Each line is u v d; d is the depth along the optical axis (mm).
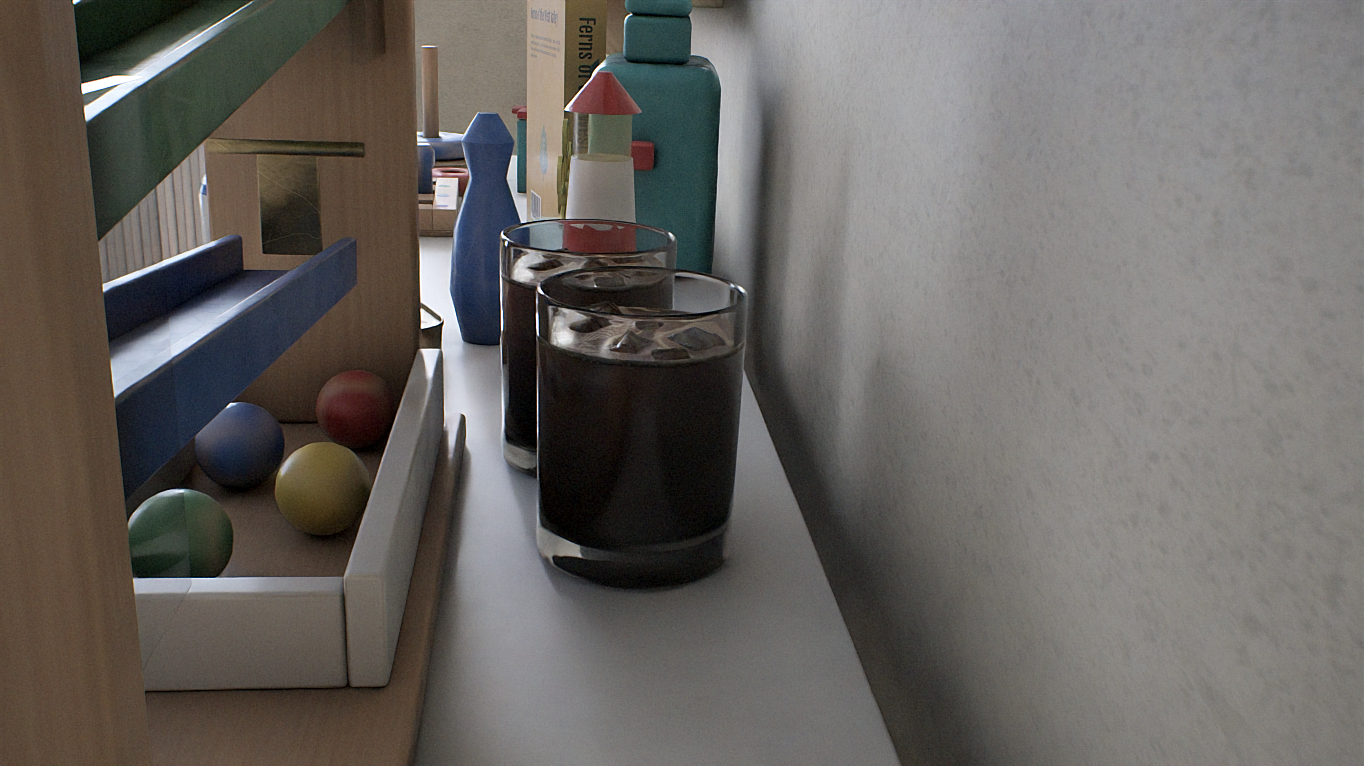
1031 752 339
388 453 449
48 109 139
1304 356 215
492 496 547
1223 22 245
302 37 390
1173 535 261
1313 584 211
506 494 549
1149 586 272
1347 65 205
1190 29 258
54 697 159
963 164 410
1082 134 313
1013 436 358
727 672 416
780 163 791
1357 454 200
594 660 420
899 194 492
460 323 767
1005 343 366
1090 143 308
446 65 2917
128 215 2884
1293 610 217
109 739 163
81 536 153
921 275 458
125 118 224
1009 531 360
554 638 432
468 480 563
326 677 369
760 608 460
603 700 397
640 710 392
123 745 166
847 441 579
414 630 406
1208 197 249
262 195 499
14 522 151
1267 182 228
